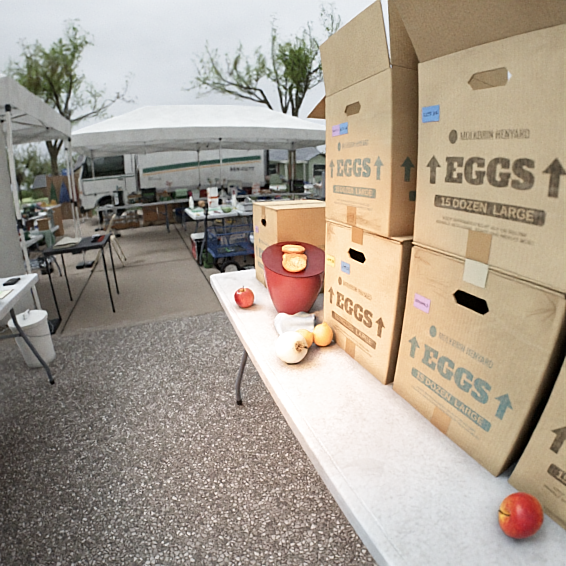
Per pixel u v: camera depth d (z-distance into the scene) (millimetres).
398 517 417
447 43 440
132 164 9154
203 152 9782
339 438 601
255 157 10540
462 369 534
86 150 6858
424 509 424
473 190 474
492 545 337
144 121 5853
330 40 735
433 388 610
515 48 340
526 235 396
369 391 743
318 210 1266
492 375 471
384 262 711
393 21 532
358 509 440
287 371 838
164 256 5013
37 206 8386
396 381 727
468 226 497
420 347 639
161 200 7106
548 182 349
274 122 6883
